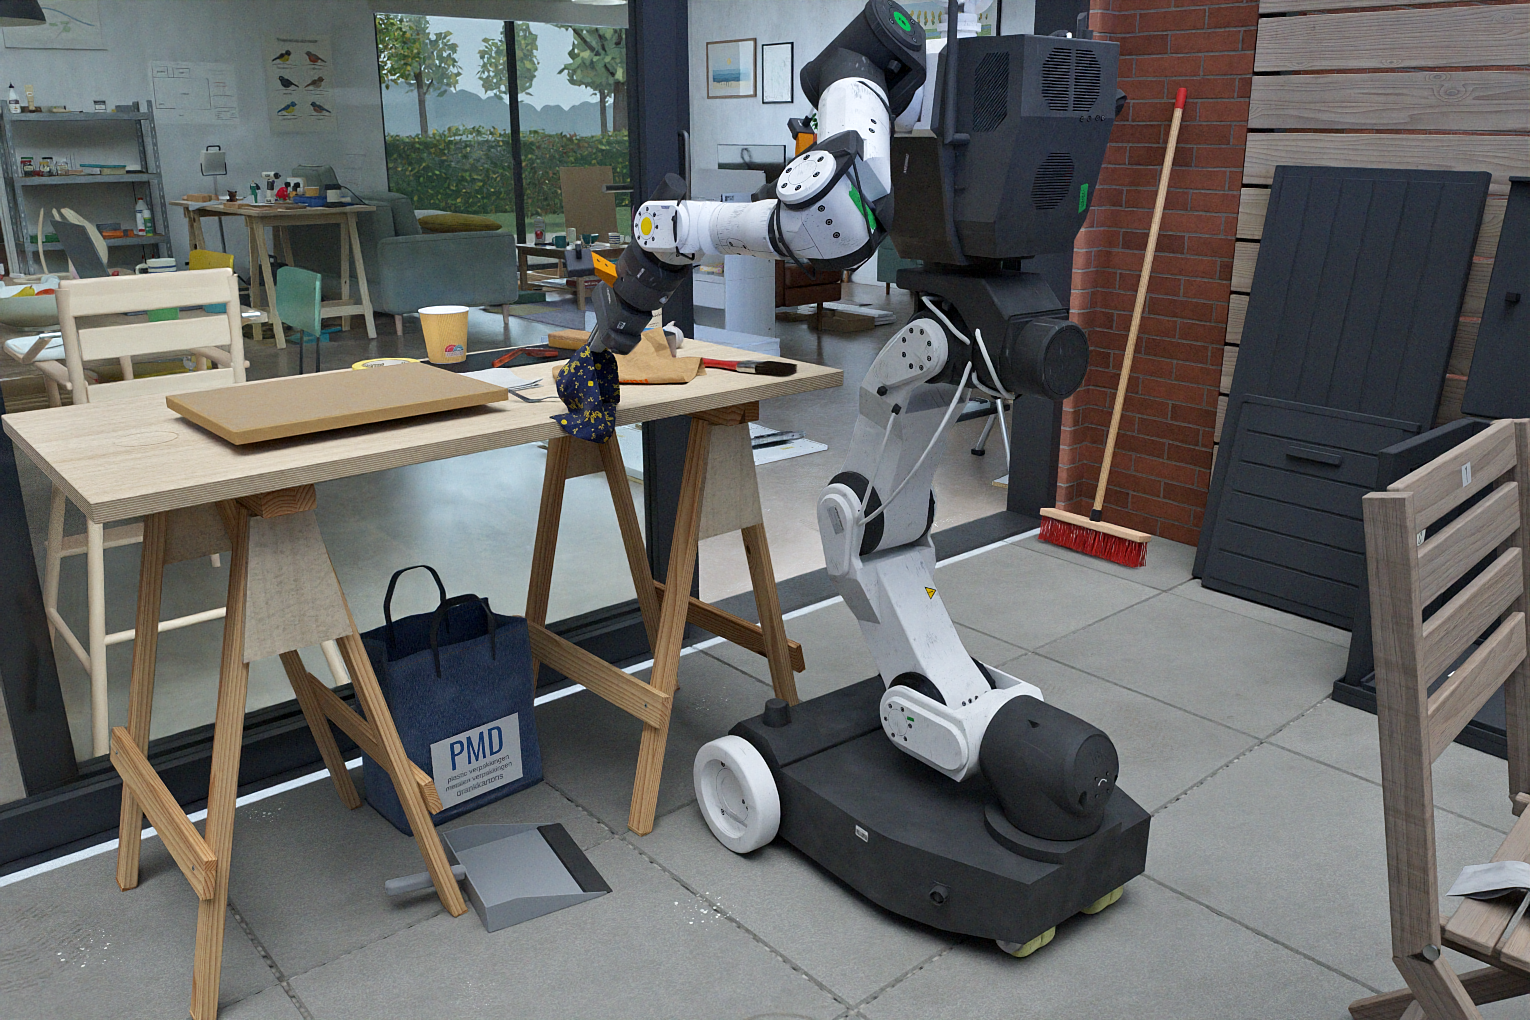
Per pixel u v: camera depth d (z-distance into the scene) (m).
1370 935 1.839
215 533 1.953
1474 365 2.764
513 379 1.979
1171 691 2.666
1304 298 3.099
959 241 1.657
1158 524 3.688
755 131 10.627
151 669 1.890
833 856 1.931
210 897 1.587
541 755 2.390
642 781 2.109
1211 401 3.469
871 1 1.488
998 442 4.830
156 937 1.830
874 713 2.156
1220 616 3.083
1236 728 2.498
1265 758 2.376
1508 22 2.695
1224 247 3.342
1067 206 1.658
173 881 1.971
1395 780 1.127
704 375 2.042
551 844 2.075
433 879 1.881
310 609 1.597
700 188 7.264
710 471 2.012
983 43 1.539
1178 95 3.321
